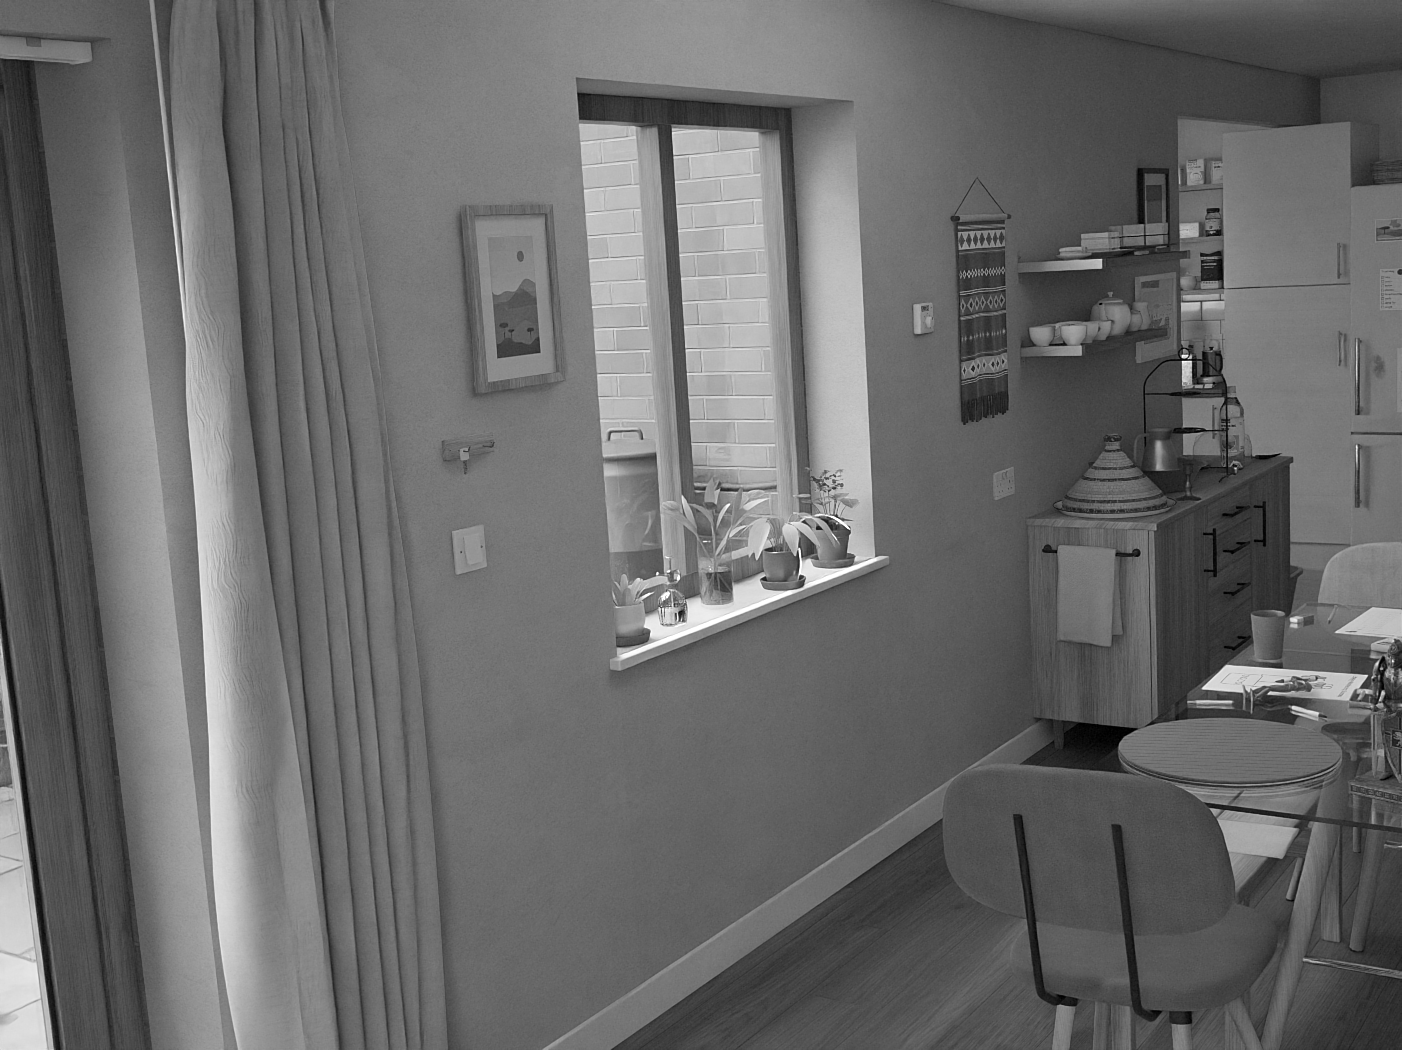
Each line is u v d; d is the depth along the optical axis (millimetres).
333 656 2817
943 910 4377
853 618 4594
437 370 3197
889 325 4706
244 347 2692
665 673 3861
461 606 3278
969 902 4419
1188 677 5657
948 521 5065
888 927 4290
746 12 4042
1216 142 8738
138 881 2886
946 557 5062
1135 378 6361
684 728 3934
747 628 4146
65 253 2717
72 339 2743
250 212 2648
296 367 2707
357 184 3009
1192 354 8556
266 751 2631
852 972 4037
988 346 5233
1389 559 4480
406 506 3142
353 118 2995
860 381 4619
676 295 4189
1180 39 6247
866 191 4567
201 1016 2849
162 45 2651
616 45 3622
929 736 5011
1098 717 5525
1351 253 7830
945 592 5065
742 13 4027
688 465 4260
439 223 3187
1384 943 4016
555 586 3517
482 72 3272
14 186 2673
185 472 2718
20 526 2719
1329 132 7874
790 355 4659
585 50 3535
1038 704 5638
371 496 2861
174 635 2722
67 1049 2828
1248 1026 3077
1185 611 5606
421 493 3174
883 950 4152
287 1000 2690
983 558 5283
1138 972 2872
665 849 3887
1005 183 5317
